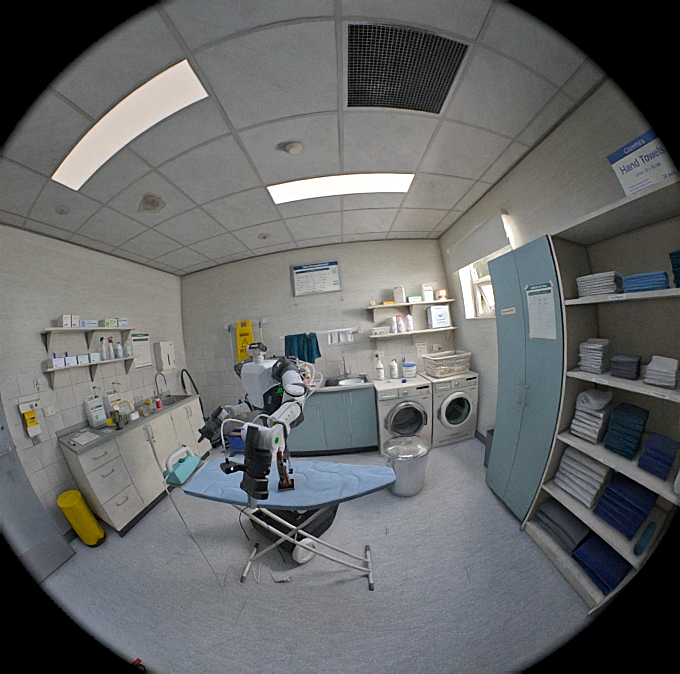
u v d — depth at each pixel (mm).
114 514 730
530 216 1029
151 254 1900
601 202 379
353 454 2417
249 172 1166
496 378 1842
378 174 1354
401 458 1491
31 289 522
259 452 582
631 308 370
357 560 935
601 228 387
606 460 315
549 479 696
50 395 709
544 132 481
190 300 2901
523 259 899
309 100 639
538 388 881
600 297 429
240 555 946
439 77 415
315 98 629
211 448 2659
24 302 458
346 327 2835
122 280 1719
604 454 349
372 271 2789
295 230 2257
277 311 2858
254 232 2129
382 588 675
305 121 793
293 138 921
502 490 1072
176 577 574
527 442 924
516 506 863
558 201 711
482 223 1666
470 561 686
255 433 576
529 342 959
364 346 2837
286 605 570
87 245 1104
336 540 1144
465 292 2362
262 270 2841
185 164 878
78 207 637
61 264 833
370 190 1583
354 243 2780
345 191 1584
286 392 831
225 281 2867
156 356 2265
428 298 2619
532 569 378
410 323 2639
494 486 1184
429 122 769
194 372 2948
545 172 697
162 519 1110
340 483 799
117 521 719
